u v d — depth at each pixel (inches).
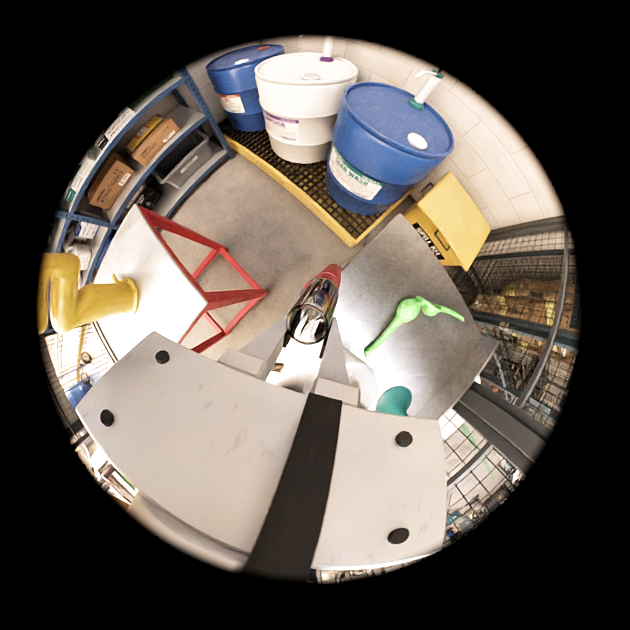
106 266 16.79
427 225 33.88
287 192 51.42
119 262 16.87
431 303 19.17
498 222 29.18
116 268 16.93
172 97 19.46
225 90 22.72
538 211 14.96
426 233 36.38
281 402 2.37
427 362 20.37
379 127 18.20
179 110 24.72
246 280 48.47
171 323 17.90
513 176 16.03
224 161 49.34
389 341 19.94
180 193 45.61
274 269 53.68
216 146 44.17
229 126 42.30
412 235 18.85
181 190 45.50
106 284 13.06
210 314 54.45
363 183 31.22
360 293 19.35
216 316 54.56
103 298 12.03
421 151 17.86
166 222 23.61
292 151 38.95
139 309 17.61
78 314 8.55
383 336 18.88
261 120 37.87
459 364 20.62
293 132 31.14
